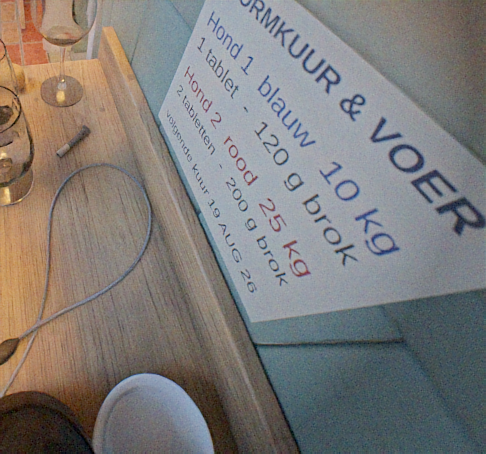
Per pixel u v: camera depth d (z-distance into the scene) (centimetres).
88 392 25.6
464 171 10.1
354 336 15.1
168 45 32.3
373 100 12.9
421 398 12.3
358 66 13.3
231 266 24.6
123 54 45.1
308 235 16.9
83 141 43.0
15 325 28.6
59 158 41.0
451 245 10.6
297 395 19.2
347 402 15.7
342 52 14.0
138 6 38.9
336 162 14.9
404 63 12.5
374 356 14.1
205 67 25.4
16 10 212.5
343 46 13.9
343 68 14.0
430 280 11.4
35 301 30.0
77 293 30.7
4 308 29.5
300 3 17.2
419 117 11.3
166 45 32.7
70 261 32.7
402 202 12.1
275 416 20.1
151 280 31.8
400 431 13.2
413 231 11.8
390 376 13.5
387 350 13.5
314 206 16.4
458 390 11.0
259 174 20.4
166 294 30.9
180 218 29.6
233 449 23.5
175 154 33.7
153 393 24.6
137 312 29.8
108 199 37.6
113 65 45.9
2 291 30.4
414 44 12.1
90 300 30.1
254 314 22.2
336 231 15.2
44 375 26.2
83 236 34.5
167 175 32.4
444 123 11.4
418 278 11.8
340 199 14.8
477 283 10.0
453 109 11.1
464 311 10.7
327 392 16.9
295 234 17.8
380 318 13.8
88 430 24.0
